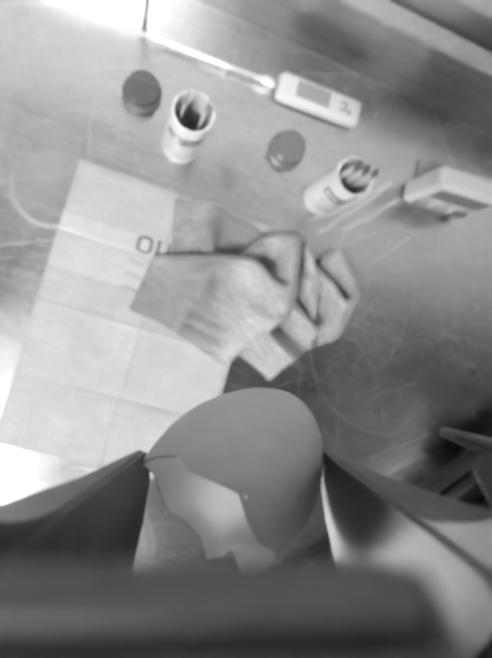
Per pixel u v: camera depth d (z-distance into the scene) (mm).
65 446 442
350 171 412
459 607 62
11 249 431
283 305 449
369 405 518
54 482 445
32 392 434
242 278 448
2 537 62
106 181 444
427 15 495
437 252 532
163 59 457
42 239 436
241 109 476
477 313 546
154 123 457
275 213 487
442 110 524
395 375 524
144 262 454
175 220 458
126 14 448
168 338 461
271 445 122
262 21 464
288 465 121
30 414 434
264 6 444
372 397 518
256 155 481
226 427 122
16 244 431
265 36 480
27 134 431
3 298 430
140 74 435
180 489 151
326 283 475
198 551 478
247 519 113
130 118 452
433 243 531
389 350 522
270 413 129
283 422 128
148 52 454
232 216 471
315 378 502
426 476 537
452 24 497
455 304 539
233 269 446
